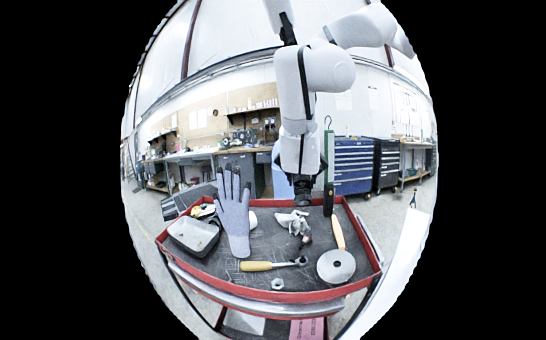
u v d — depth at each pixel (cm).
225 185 36.2
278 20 19.7
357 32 20.5
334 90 22.3
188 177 341.0
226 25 285.3
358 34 20.8
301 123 26.5
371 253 29.1
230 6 272.0
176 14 275.3
